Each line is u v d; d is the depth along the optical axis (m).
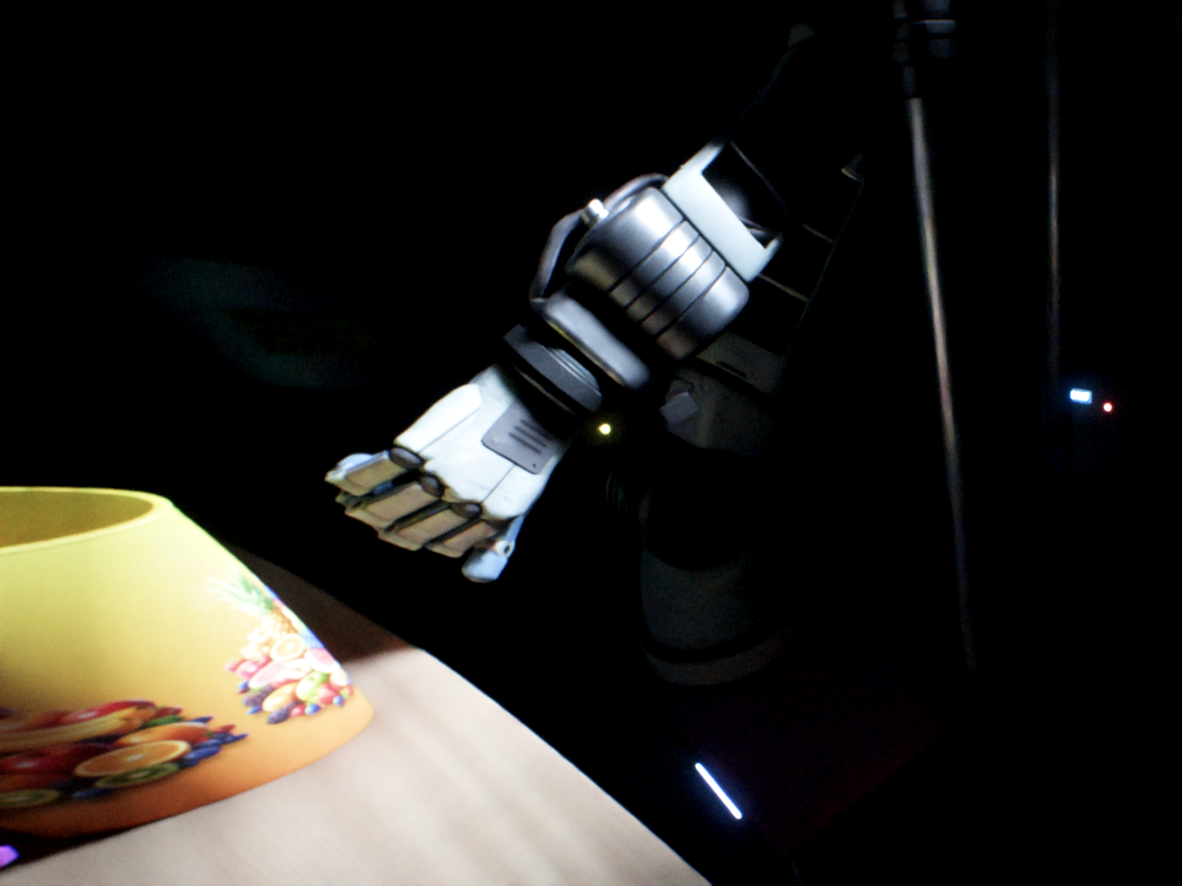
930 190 0.499
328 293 1.419
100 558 0.335
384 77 1.755
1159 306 2.114
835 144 0.594
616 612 0.947
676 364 0.459
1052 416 1.047
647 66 2.082
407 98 1.776
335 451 1.556
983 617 0.712
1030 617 0.863
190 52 1.634
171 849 0.363
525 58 1.897
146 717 0.355
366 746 0.397
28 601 0.329
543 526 2.155
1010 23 1.976
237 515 1.682
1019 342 2.741
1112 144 2.150
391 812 0.357
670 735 0.836
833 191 0.714
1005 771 0.814
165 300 1.369
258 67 1.669
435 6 1.799
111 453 1.652
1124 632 0.901
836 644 0.849
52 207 1.585
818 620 0.894
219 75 1.648
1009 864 0.905
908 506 1.144
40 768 0.354
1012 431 2.970
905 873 0.743
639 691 0.870
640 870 0.311
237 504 1.681
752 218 0.496
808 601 0.933
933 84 0.466
